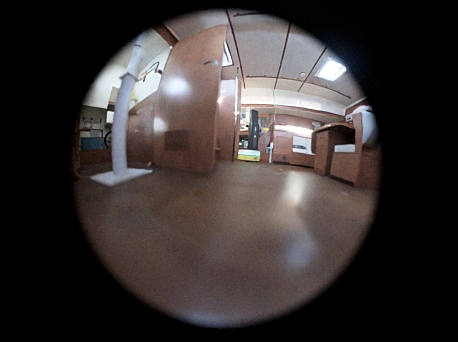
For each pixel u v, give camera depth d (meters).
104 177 0.342
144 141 1.021
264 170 1.089
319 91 1.275
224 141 1.834
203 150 0.686
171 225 0.195
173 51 0.615
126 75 0.291
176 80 0.664
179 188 0.429
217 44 0.480
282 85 1.612
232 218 0.254
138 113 1.016
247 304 0.050
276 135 2.049
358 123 0.334
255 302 0.052
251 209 0.302
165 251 0.122
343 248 0.078
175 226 0.195
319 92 1.304
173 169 0.829
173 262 0.105
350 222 0.134
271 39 0.584
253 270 0.104
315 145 1.204
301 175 0.910
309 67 0.820
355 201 0.232
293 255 0.118
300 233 0.171
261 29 0.459
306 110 1.824
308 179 0.733
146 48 0.545
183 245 0.147
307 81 1.178
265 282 0.080
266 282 0.079
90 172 0.372
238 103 1.624
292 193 0.429
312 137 1.202
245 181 0.621
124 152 0.472
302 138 2.222
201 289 0.071
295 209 0.284
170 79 0.683
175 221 0.213
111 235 0.095
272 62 1.045
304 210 0.268
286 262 0.107
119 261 0.060
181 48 0.580
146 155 1.039
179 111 0.700
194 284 0.077
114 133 0.374
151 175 0.576
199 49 0.535
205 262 0.118
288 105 1.980
